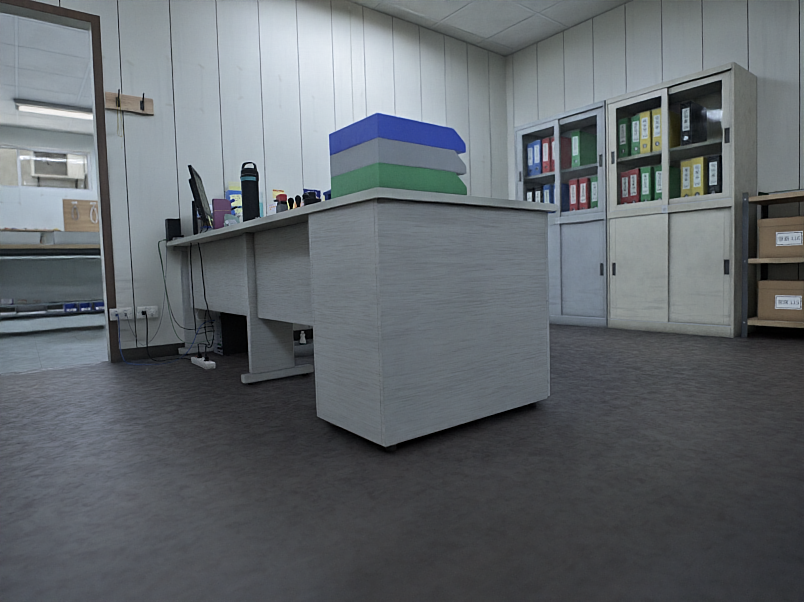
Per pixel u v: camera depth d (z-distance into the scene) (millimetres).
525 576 831
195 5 3282
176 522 1048
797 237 3037
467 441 1492
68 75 5233
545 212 1798
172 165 3230
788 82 3303
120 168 3046
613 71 4269
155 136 3161
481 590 798
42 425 1772
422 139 1428
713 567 833
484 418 1713
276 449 1473
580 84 4524
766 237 3167
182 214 3277
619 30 4202
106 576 860
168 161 3214
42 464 1395
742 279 3230
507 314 1681
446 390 1518
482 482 1204
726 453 1325
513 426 1617
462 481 1213
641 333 3614
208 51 3344
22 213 7001
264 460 1388
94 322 5908
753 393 1906
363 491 1175
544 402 1887
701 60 3718
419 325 1444
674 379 2179
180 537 987
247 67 3512
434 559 889
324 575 851
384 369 1372
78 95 5815
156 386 2361
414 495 1146
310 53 3809
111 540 980
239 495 1171
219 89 3400
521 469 1273
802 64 3235
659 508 1044
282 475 1282
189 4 3258
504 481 1205
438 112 4626
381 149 1340
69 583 841
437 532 981
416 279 1432
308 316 1932
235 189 3465
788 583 781
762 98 3428
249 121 3534
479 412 1611
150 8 3116
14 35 4313
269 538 976
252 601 787
